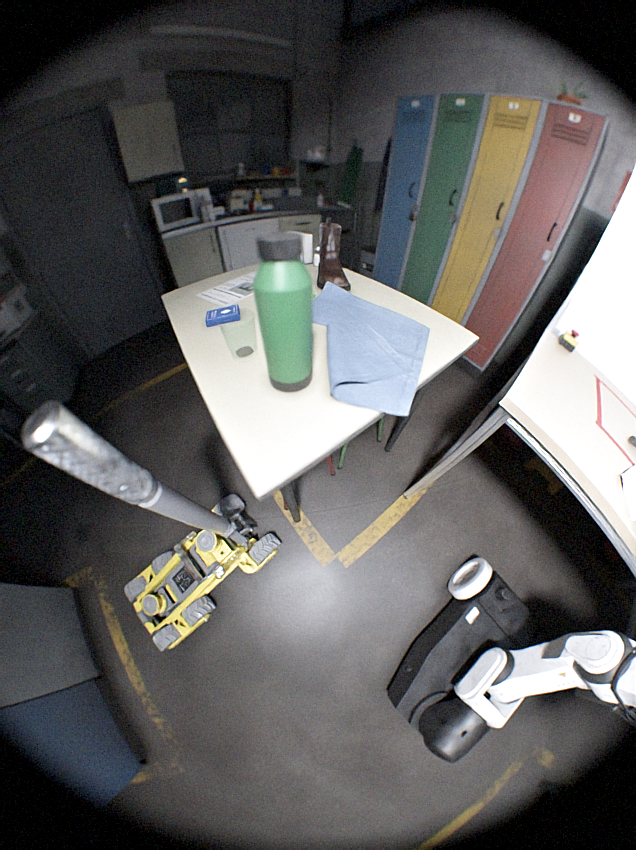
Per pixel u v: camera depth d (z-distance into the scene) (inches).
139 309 67.97
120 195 36.97
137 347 67.93
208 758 10.14
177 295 26.37
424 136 28.13
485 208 31.23
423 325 20.90
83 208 32.08
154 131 24.92
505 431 44.13
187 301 24.67
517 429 15.56
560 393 15.78
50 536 27.83
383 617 26.47
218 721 14.96
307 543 33.90
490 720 8.17
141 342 69.83
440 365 17.13
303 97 37.33
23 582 19.71
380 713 16.67
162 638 19.39
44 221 25.90
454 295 51.35
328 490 39.62
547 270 31.49
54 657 10.25
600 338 18.33
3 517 26.33
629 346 14.49
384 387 15.14
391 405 14.19
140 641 20.96
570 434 12.71
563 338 21.81
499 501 36.97
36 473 35.92
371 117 41.32
